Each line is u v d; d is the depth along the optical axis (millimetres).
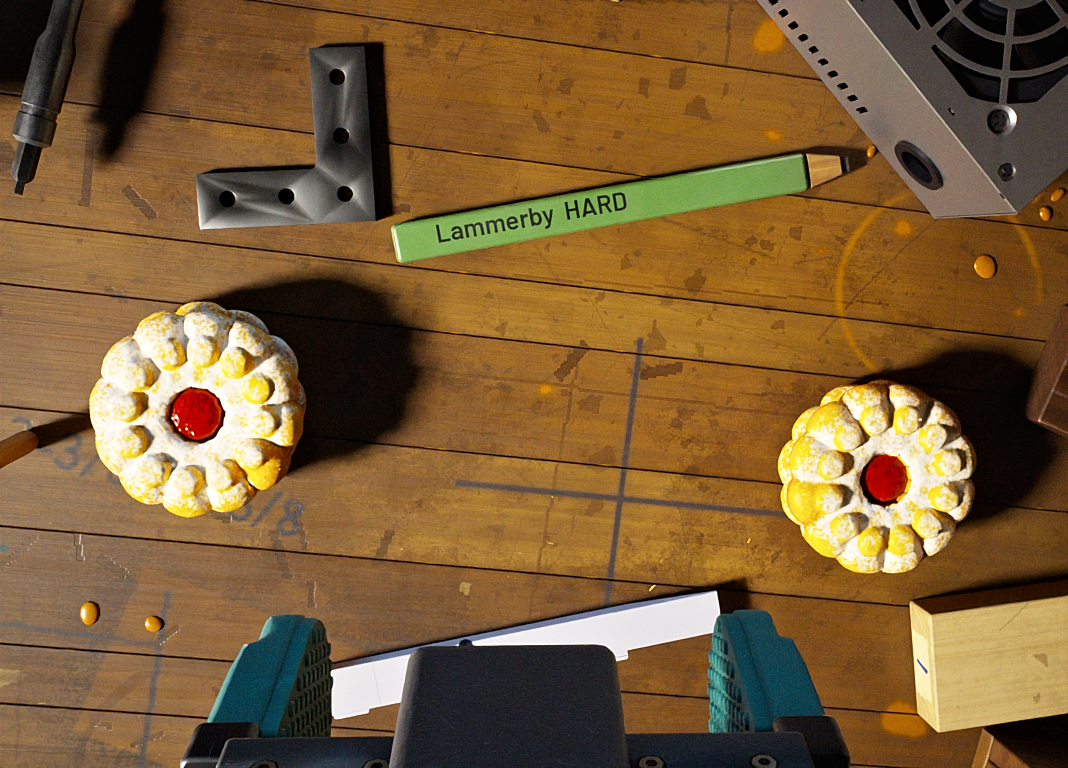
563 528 446
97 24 410
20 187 396
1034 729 475
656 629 445
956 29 381
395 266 429
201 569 433
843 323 449
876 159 443
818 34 409
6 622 428
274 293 426
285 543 436
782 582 457
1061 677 453
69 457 424
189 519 431
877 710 467
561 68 428
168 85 414
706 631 447
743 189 432
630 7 428
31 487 424
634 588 451
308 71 419
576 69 428
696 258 440
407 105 423
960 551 463
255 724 211
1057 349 447
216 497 401
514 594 447
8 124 410
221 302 424
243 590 436
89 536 428
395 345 432
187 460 400
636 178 435
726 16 432
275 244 424
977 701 450
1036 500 464
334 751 195
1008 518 464
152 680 436
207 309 412
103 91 412
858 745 467
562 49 427
